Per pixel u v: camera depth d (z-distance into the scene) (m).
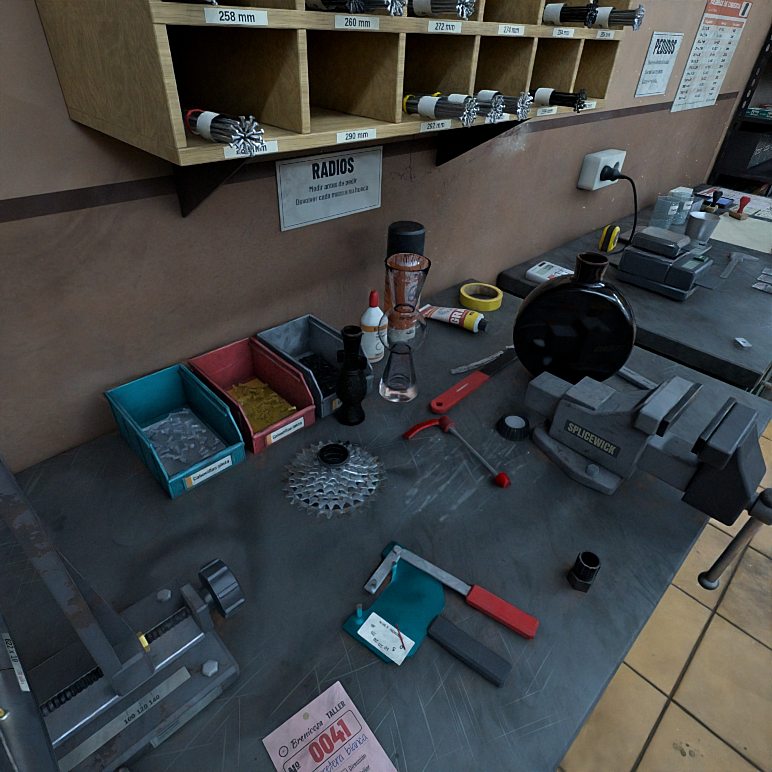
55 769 0.292
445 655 0.465
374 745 0.404
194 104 0.543
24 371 0.591
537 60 0.703
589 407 0.637
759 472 0.554
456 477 0.649
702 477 0.562
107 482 0.618
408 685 0.443
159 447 0.642
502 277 1.267
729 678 1.307
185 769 0.387
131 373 0.688
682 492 0.644
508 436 0.710
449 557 0.551
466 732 0.415
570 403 0.653
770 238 1.564
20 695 0.323
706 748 1.176
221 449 0.654
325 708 0.424
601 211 1.549
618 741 1.180
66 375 0.628
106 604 0.366
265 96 0.448
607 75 0.748
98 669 0.395
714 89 1.745
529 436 0.721
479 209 1.089
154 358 0.703
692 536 0.588
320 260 0.836
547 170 1.215
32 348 0.586
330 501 0.594
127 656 0.387
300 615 0.491
